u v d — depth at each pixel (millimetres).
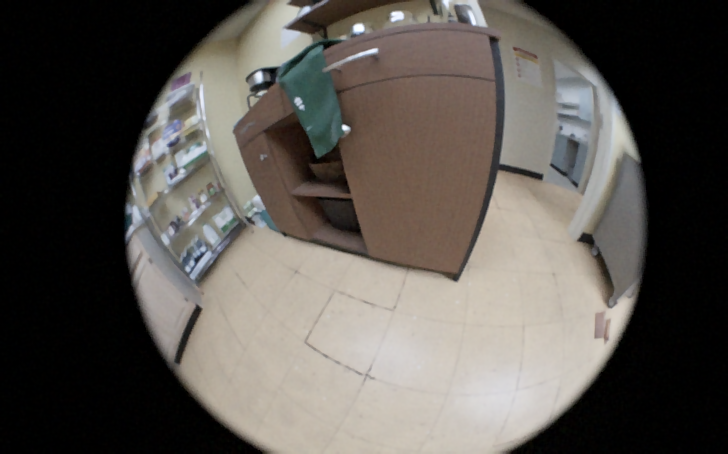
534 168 1360
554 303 361
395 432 142
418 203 419
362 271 748
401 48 167
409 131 300
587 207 406
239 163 1076
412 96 244
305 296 645
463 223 405
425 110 257
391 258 639
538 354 227
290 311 573
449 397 242
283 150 551
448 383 292
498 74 146
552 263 529
